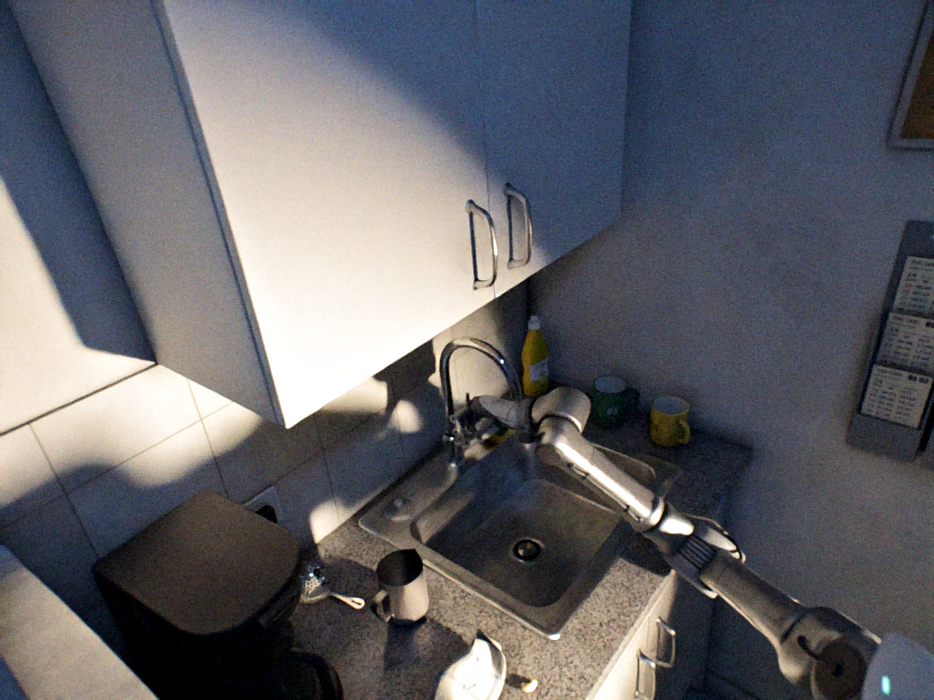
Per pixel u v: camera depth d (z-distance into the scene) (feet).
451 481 4.918
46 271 2.836
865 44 3.594
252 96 2.243
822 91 3.789
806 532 5.114
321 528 4.503
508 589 4.743
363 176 2.698
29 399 2.921
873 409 4.228
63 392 3.015
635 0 4.180
